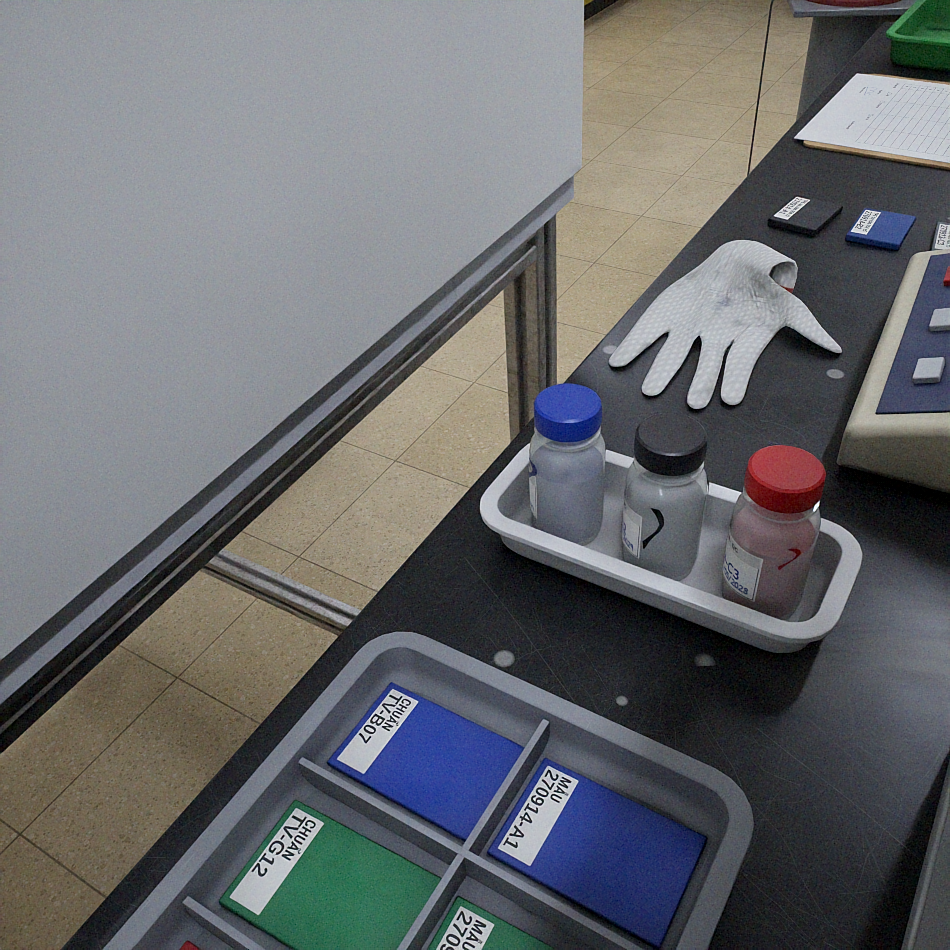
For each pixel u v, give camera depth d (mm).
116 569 412
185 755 1349
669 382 621
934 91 985
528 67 581
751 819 361
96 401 367
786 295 662
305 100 418
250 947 338
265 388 454
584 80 3471
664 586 444
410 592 491
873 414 518
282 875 370
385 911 357
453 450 1847
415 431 1902
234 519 490
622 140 3007
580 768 402
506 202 608
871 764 399
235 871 374
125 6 326
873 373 552
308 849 378
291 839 382
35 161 315
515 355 783
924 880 344
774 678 436
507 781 383
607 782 396
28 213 318
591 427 455
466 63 520
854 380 610
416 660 438
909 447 502
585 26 3999
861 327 657
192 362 406
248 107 390
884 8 1689
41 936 1162
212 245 396
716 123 3068
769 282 661
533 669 448
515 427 835
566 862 367
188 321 397
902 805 384
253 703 1412
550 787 392
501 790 380
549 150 639
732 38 3747
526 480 524
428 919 345
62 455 361
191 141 369
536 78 593
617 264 2383
